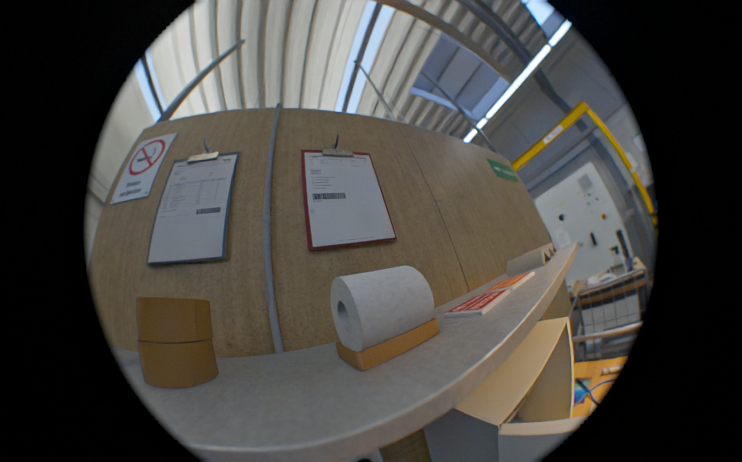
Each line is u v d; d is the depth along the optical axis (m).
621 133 0.848
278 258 0.348
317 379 0.136
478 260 0.548
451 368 0.105
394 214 0.504
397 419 0.067
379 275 0.207
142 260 0.211
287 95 1.813
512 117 2.776
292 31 1.096
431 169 0.672
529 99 2.284
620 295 0.422
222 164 0.369
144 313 0.083
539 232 0.881
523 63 1.535
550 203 2.060
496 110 1.955
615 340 0.444
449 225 0.566
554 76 1.593
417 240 0.492
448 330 0.198
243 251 0.326
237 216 0.350
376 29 0.957
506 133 3.018
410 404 0.076
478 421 0.112
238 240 0.331
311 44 1.307
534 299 0.164
